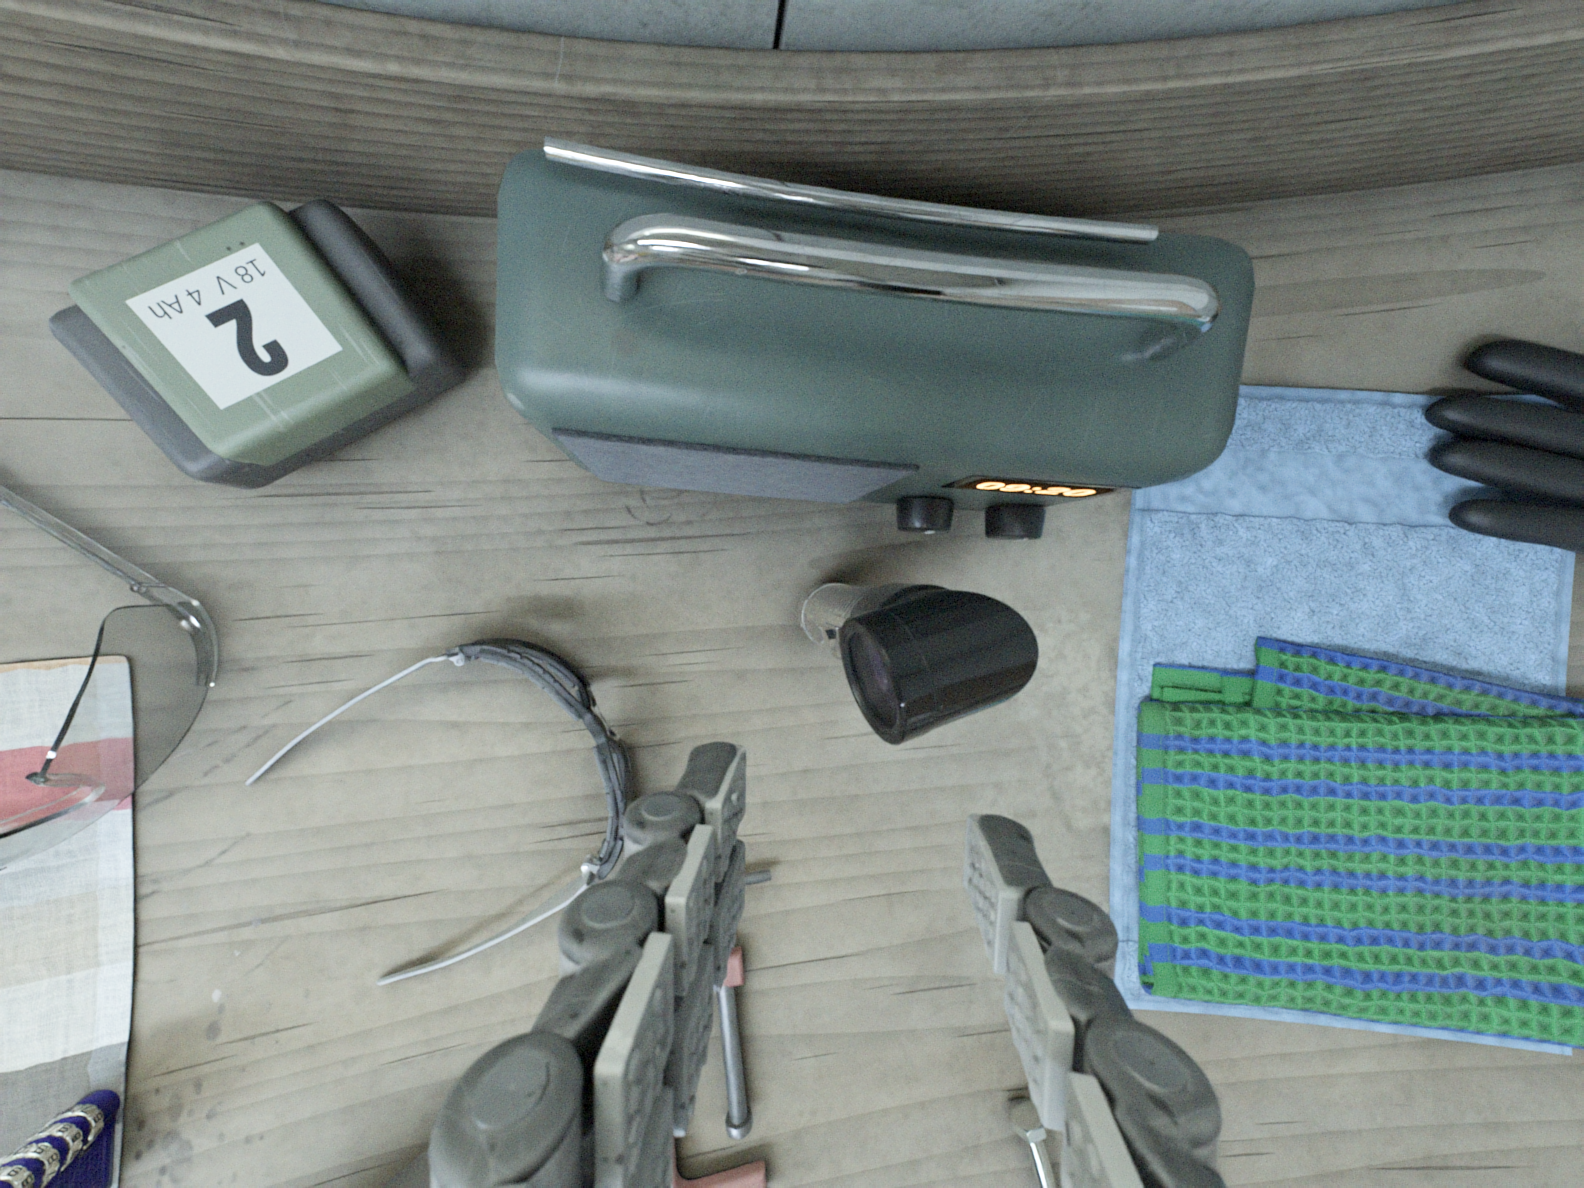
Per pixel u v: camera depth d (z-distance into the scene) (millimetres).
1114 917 385
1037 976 109
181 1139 334
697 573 357
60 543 323
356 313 279
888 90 274
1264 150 343
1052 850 385
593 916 99
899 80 275
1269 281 395
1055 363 217
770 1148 367
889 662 165
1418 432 401
